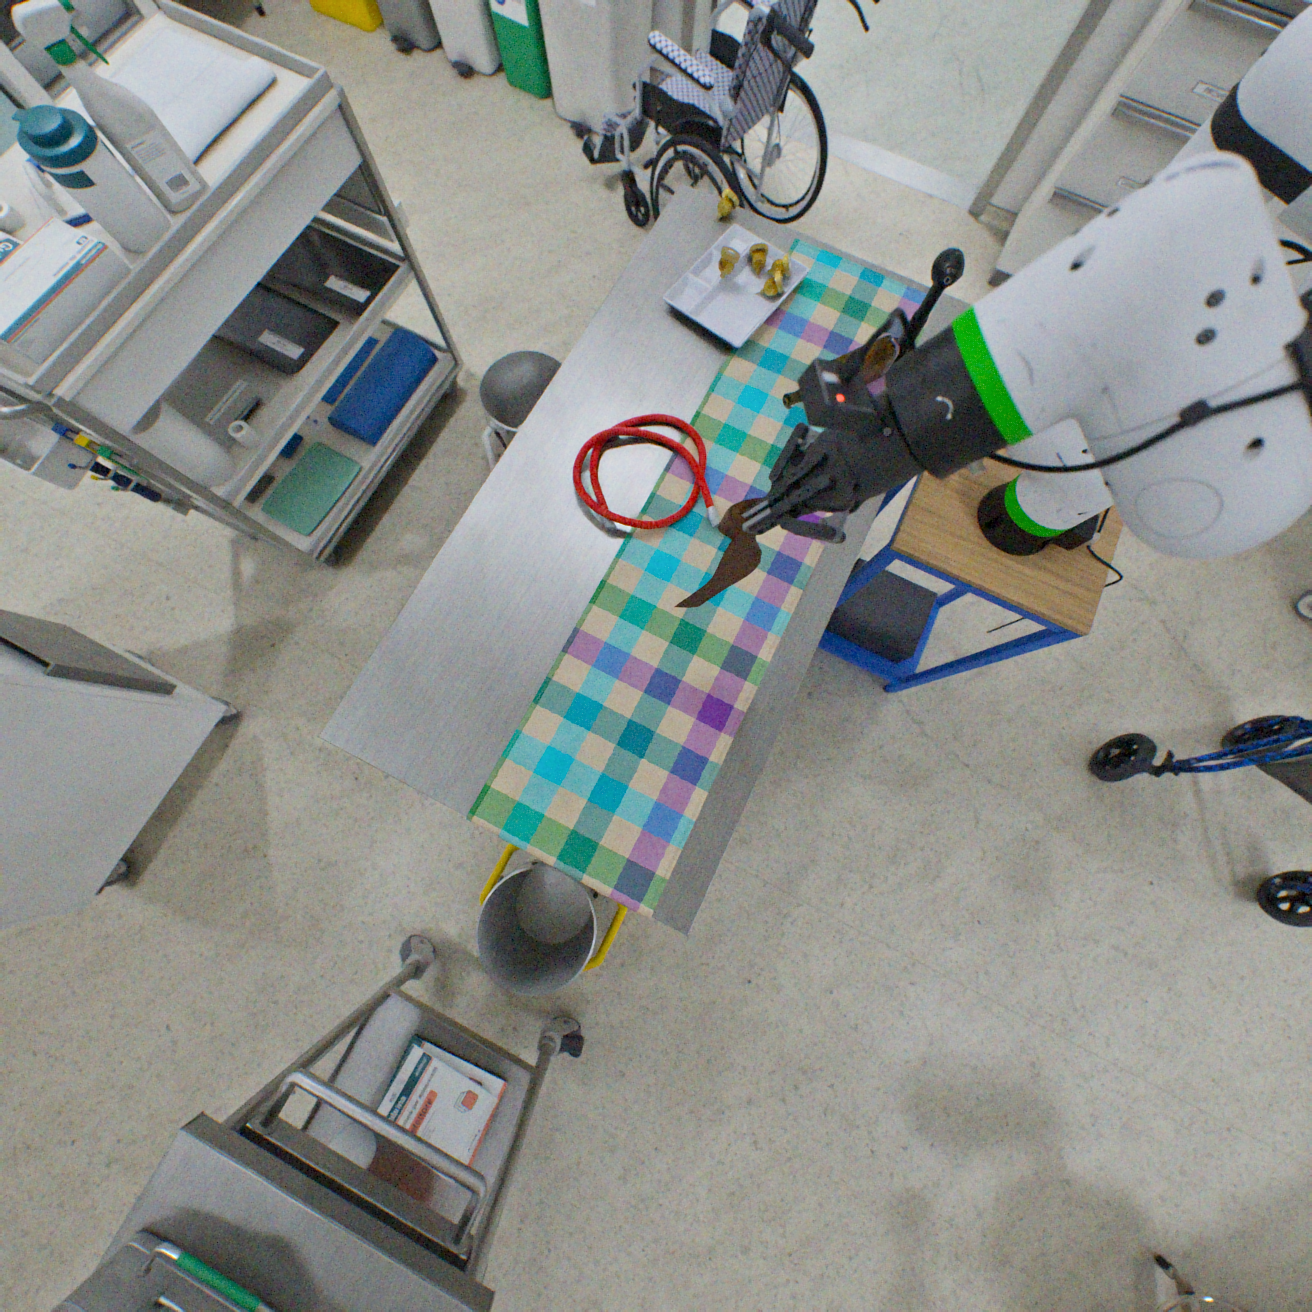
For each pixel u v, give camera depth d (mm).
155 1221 692
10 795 1119
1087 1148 1481
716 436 937
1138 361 302
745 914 1592
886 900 1613
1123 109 1523
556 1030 1413
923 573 1863
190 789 1626
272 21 2379
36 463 1096
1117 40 1676
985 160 2317
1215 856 1672
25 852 1204
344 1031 1061
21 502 1822
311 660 1728
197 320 1062
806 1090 1493
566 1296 1371
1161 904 1635
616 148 1979
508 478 907
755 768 808
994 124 2368
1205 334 282
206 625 1744
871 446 408
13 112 1755
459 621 847
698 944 1570
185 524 1822
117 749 1295
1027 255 1964
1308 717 1785
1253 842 1686
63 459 1132
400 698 816
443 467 1900
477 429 1939
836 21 2489
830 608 870
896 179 2274
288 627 1750
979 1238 1426
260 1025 1489
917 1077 1508
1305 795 1370
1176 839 1681
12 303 874
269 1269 684
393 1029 1253
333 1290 681
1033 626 1830
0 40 1630
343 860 1593
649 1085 1484
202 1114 749
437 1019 1235
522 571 869
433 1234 771
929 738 1730
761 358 977
